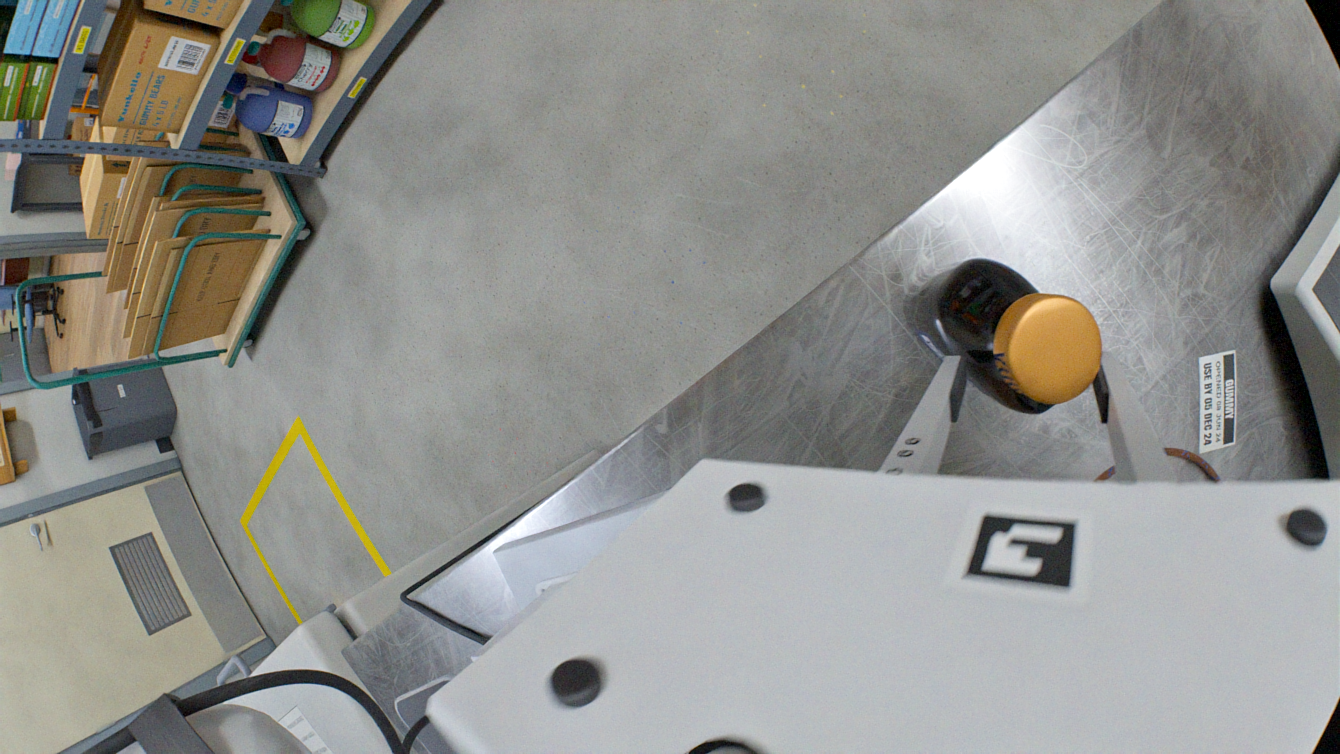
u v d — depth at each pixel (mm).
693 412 310
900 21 908
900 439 125
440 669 435
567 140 1220
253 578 2173
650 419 322
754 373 294
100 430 1802
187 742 103
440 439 1503
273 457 1883
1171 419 208
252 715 137
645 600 61
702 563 65
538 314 1320
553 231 1270
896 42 922
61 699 1124
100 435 1817
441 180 1368
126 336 1310
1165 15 165
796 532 65
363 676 492
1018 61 832
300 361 1711
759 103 1052
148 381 2163
